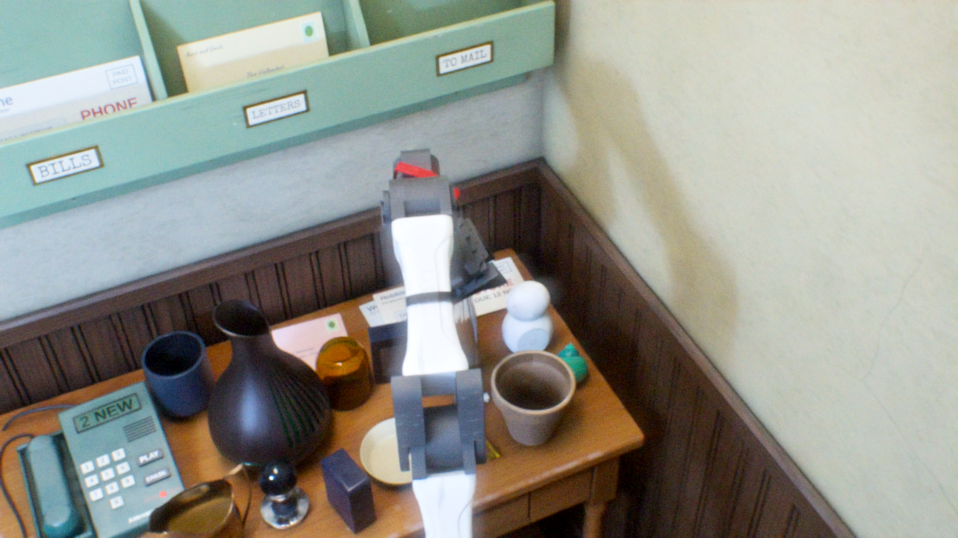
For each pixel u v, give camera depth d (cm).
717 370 131.9
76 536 129.4
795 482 119.1
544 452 141.5
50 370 150.1
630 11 126.6
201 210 145.6
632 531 174.6
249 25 130.2
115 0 121.2
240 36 130.1
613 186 145.2
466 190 161.8
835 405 110.1
